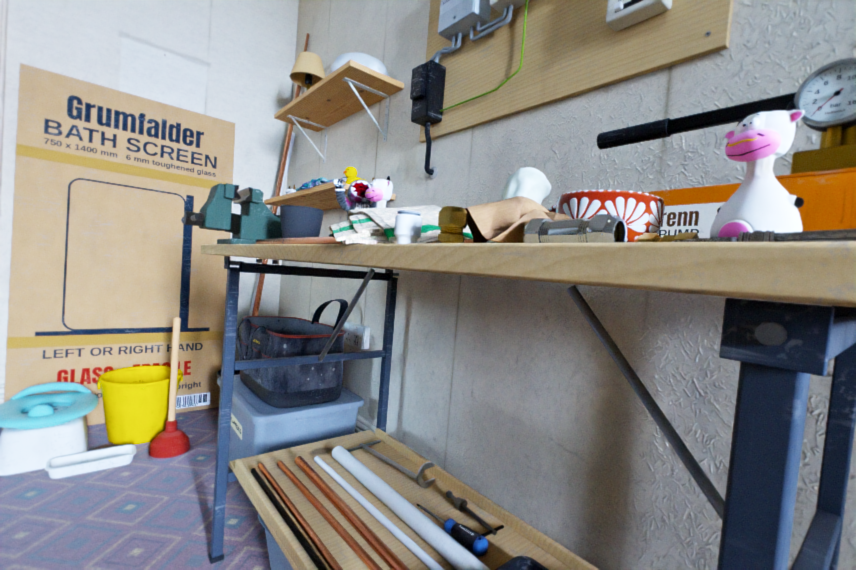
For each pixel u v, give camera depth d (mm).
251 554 1074
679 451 452
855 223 405
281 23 2268
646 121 822
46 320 1658
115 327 1804
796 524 629
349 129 1794
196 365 2015
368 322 1614
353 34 1797
